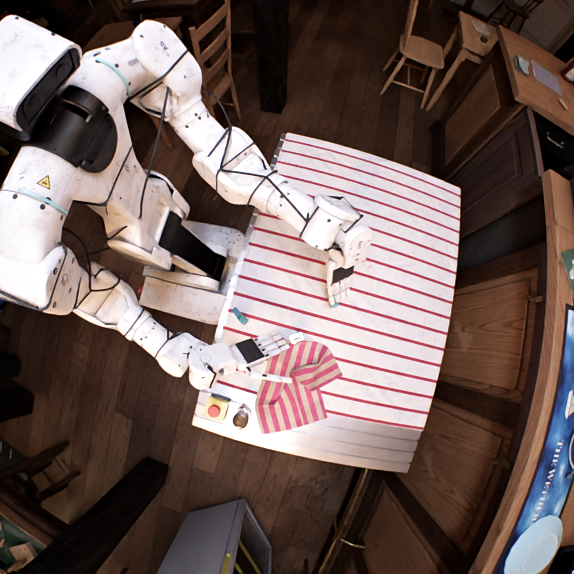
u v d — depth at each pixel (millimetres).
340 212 468
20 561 641
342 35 2021
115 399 1528
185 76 371
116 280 557
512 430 646
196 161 497
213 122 478
